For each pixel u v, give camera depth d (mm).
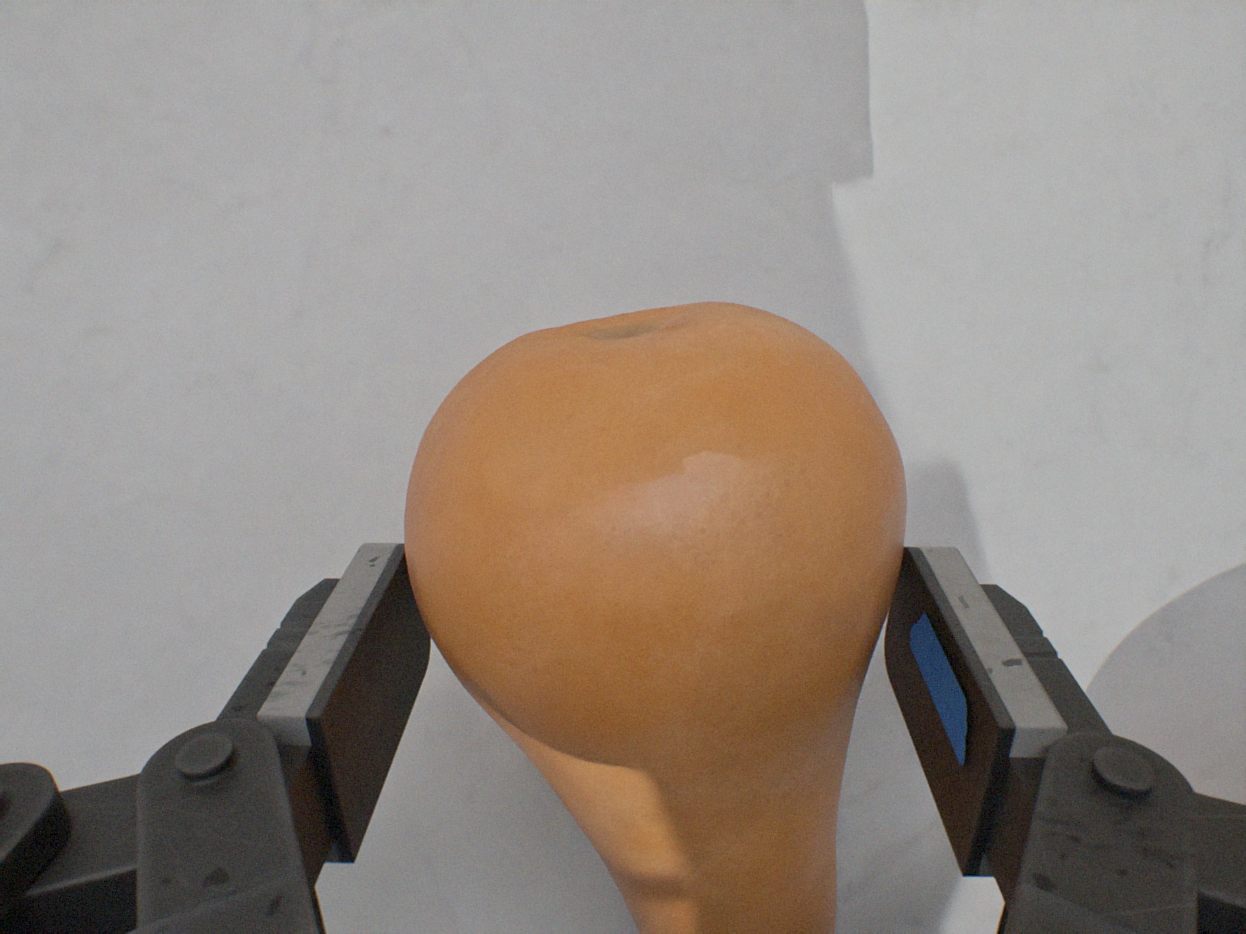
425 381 185
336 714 88
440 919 182
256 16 182
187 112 179
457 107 187
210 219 179
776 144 198
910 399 201
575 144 191
